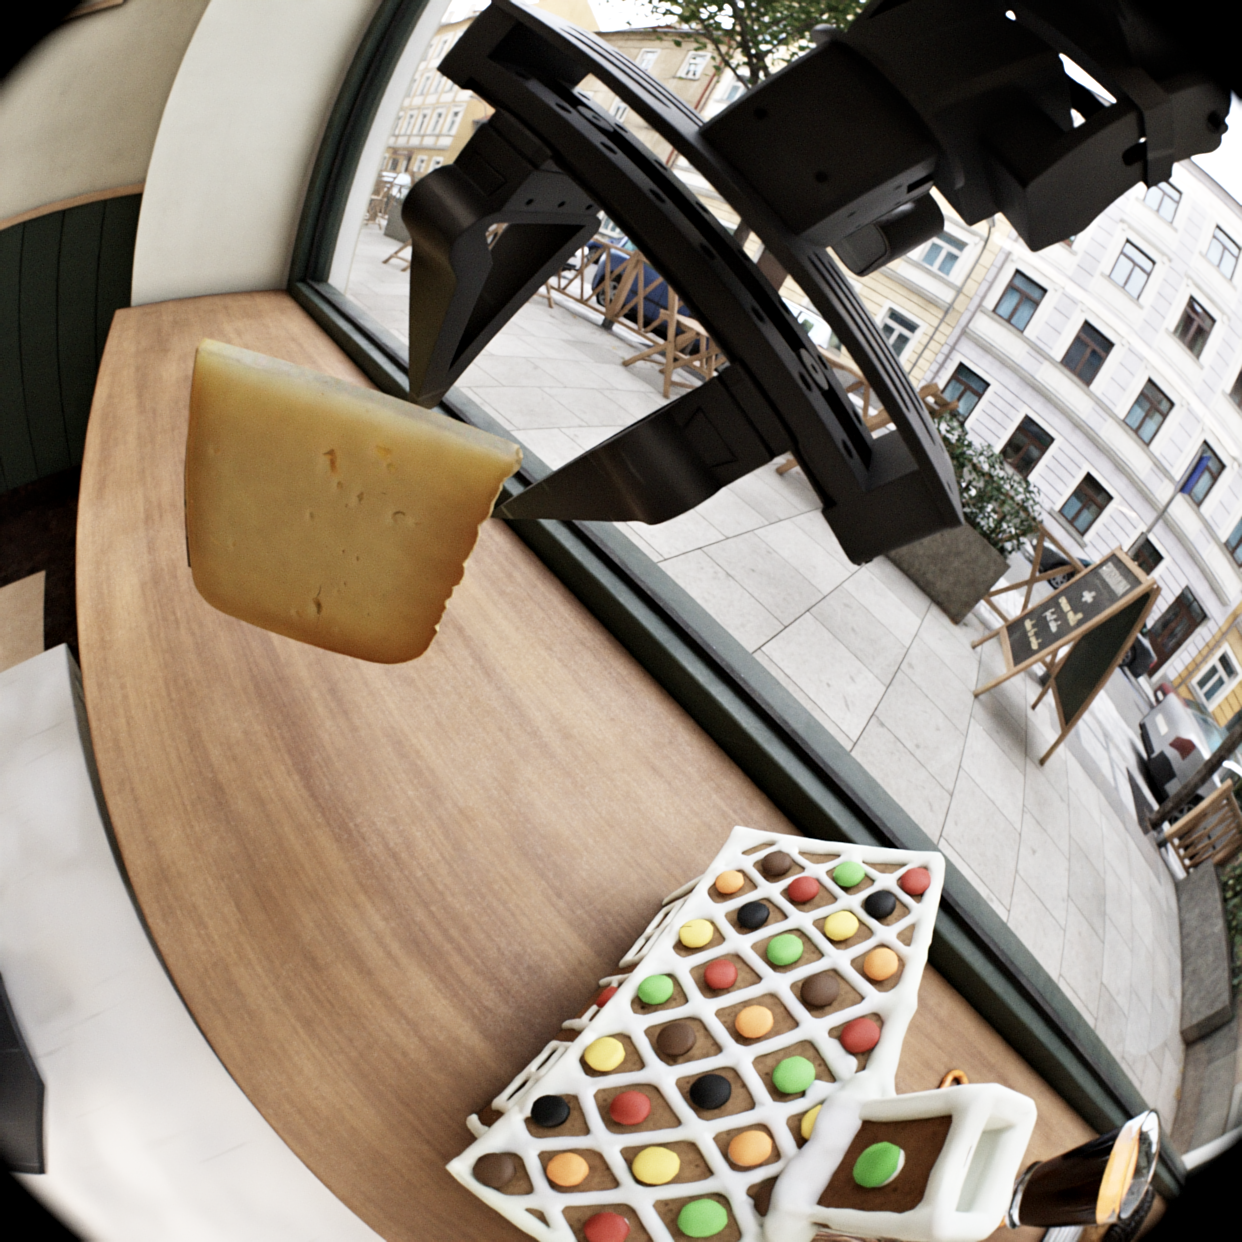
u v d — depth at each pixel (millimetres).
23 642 545
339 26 313
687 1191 70
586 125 67
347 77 413
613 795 283
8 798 147
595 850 255
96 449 281
